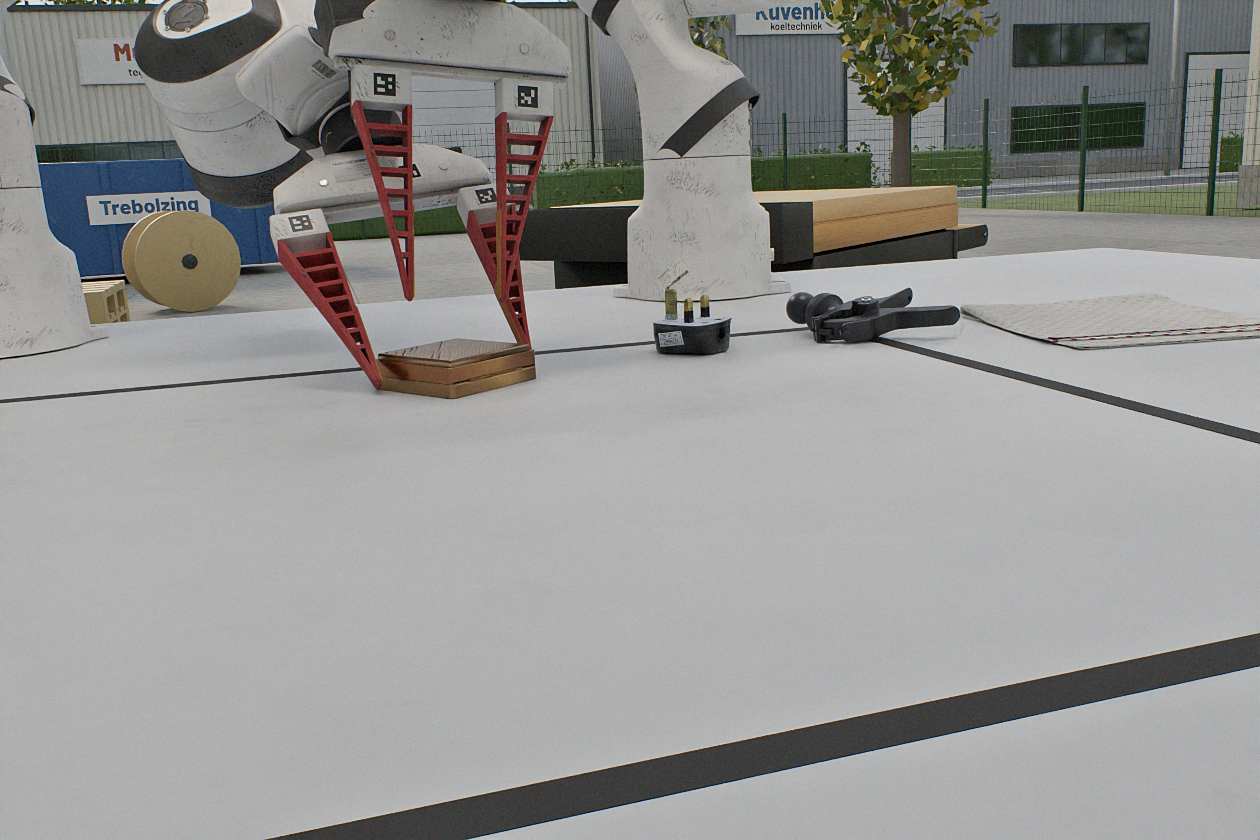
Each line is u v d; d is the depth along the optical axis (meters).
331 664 0.308
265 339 0.977
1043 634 0.306
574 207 2.179
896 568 0.360
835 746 0.252
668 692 0.282
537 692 0.286
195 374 0.807
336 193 0.755
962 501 0.426
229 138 0.843
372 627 0.332
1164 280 1.095
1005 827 0.219
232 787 0.247
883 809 0.227
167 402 0.705
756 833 0.221
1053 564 0.357
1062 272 1.210
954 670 0.287
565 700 0.280
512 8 0.709
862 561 0.368
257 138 0.856
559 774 0.246
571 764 0.250
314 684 0.296
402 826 0.229
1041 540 0.380
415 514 0.443
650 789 0.238
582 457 0.519
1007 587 0.340
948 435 0.528
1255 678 0.275
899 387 0.644
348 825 0.230
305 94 0.778
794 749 0.251
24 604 0.365
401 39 0.684
